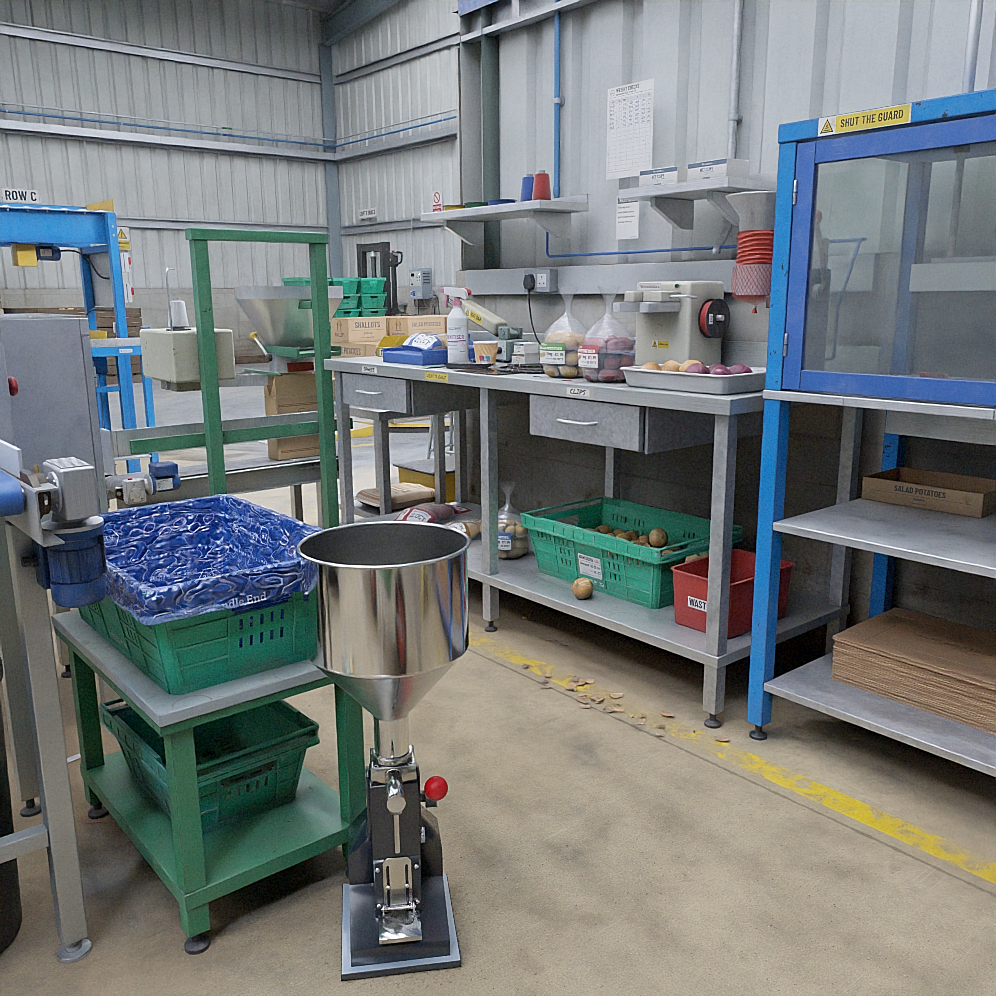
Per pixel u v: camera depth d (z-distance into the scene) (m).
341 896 1.741
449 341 3.162
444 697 2.589
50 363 2.207
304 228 15.569
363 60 14.764
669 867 1.819
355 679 1.405
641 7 3.149
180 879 1.570
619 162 3.206
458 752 2.279
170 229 14.178
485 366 3.041
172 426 3.555
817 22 2.655
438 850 1.646
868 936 1.624
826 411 2.741
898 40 2.489
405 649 1.390
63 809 1.531
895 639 2.258
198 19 13.940
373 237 15.281
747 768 2.192
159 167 13.928
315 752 2.287
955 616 2.535
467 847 1.890
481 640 3.009
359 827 1.676
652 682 2.673
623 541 2.687
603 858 1.850
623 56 3.209
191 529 2.054
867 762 2.216
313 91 15.309
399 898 1.579
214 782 1.708
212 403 3.434
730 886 1.761
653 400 2.337
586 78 3.384
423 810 1.718
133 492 3.398
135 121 13.620
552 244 3.606
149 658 1.564
